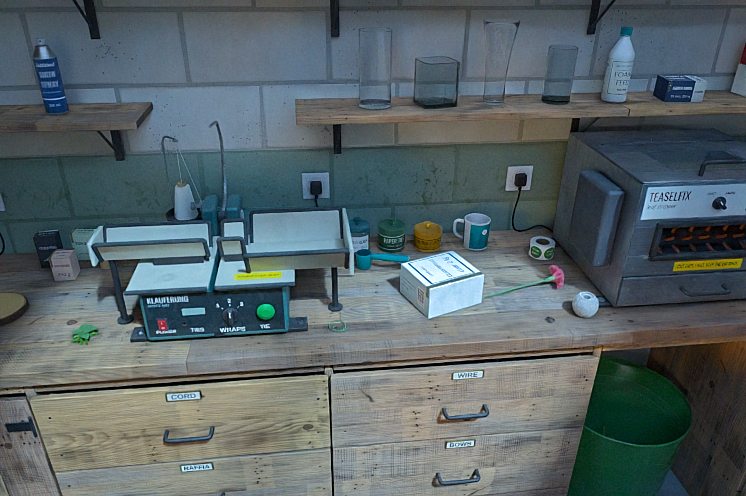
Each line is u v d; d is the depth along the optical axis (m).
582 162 1.703
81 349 1.409
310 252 1.349
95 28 1.562
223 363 1.386
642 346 1.546
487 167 1.910
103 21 1.575
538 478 1.714
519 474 1.695
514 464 1.673
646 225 1.460
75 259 1.703
